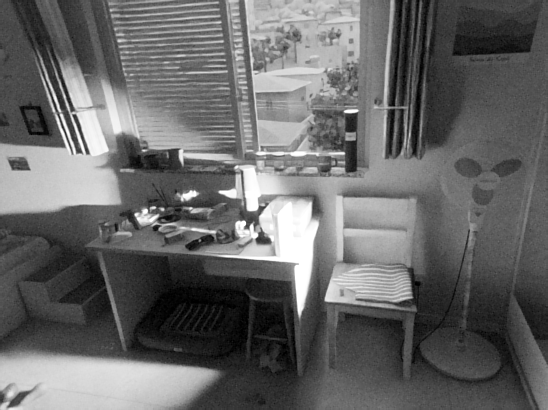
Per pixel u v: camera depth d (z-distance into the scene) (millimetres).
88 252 2909
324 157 2160
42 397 2099
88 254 2917
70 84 2248
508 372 2070
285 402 1959
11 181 2820
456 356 2135
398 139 1968
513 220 2075
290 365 2178
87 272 2900
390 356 2203
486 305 2297
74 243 2908
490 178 1671
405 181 2131
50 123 2552
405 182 2134
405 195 2161
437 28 1828
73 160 2621
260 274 1910
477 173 1735
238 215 2329
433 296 2358
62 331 2580
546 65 1785
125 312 2317
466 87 1890
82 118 2333
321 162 2175
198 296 2634
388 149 1987
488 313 2313
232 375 2137
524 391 1963
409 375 2028
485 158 1830
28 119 2565
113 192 2644
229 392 2035
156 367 2229
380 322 2468
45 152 2651
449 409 1882
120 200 2656
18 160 2730
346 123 2069
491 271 2211
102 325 2608
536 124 1881
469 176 1693
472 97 1900
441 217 2161
